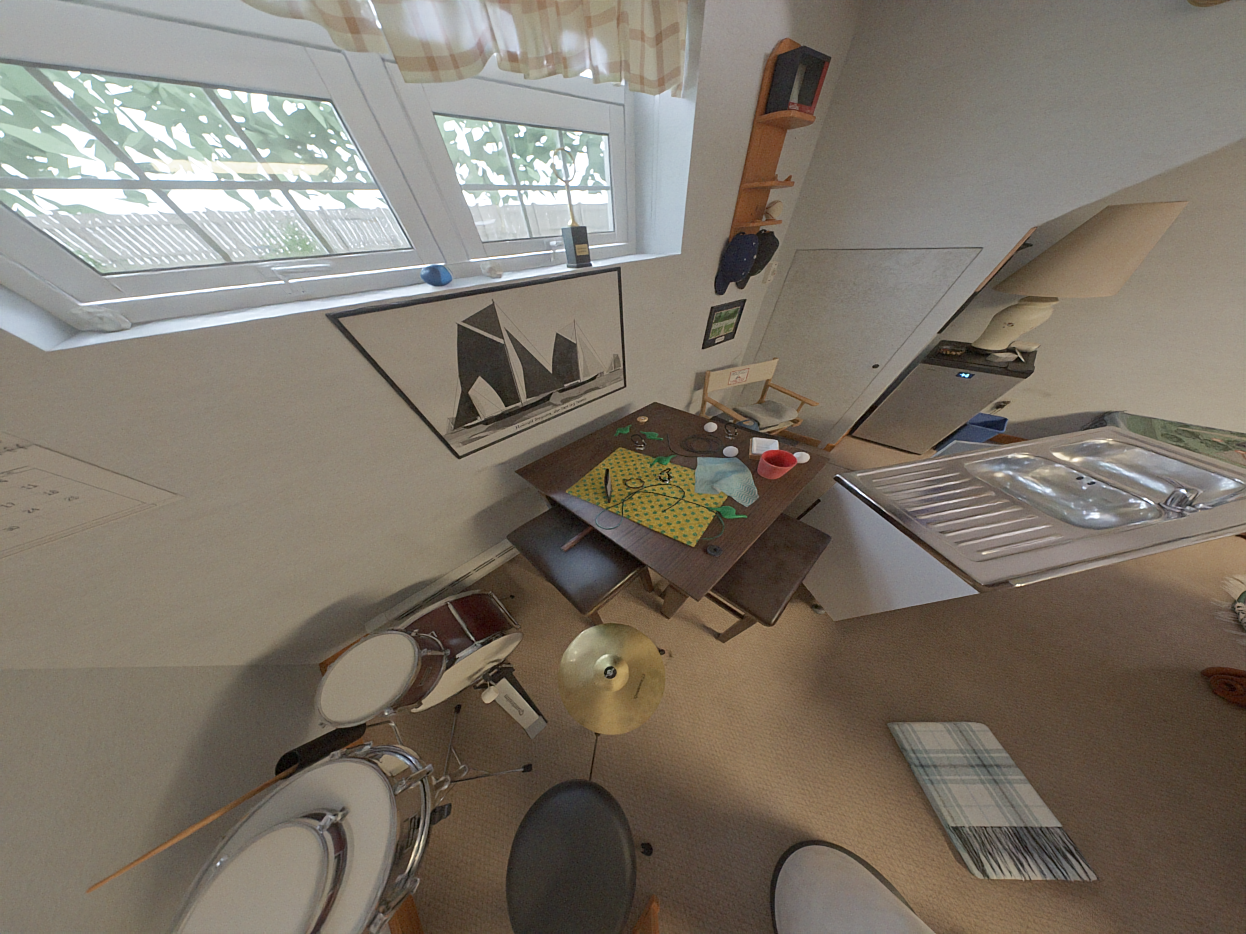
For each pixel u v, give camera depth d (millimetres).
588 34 618
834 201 1349
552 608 1429
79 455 519
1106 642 1192
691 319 1460
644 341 1329
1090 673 1118
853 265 1455
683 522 838
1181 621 1234
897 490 924
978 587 689
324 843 493
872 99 1110
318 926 455
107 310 525
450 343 793
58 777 568
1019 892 775
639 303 1167
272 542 818
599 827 666
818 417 2115
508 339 893
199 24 473
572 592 854
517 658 1269
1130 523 820
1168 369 1561
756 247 1240
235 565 792
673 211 1062
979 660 1170
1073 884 779
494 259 934
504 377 964
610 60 669
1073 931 730
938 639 1234
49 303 526
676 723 1075
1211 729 986
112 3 426
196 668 887
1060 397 1869
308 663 1192
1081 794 895
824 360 1833
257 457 682
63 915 473
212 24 476
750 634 1290
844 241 1417
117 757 641
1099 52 832
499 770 1007
